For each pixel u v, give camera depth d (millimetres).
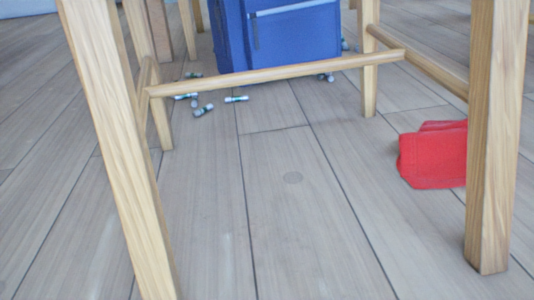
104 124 355
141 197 380
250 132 845
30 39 2078
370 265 489
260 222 583
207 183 690
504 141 408
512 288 438
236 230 574
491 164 414
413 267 479
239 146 796
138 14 704
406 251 502
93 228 614
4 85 1370
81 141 899
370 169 673
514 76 387
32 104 1161
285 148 768
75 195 703
